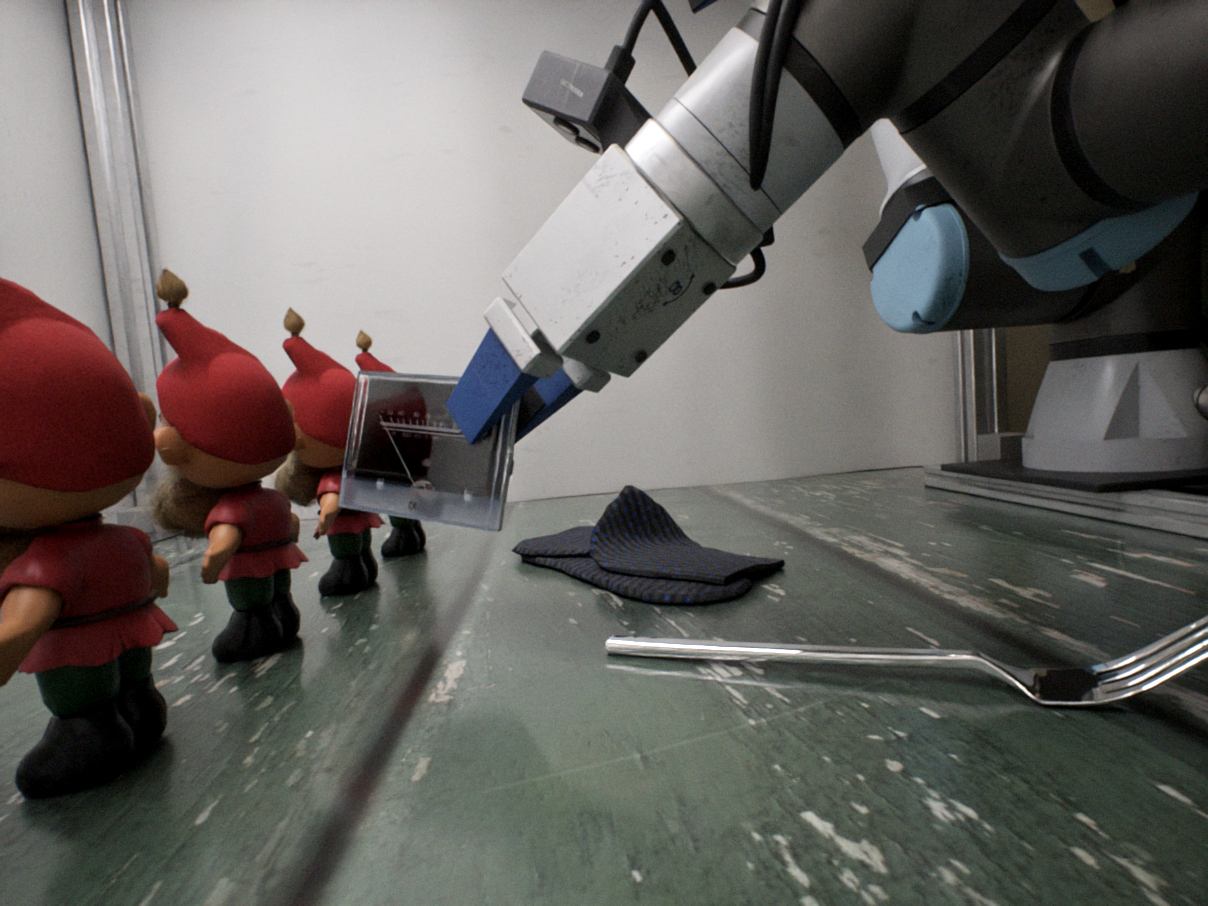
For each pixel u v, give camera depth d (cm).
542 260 28.5
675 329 31.8
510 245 79.9
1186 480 43.7
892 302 50.4
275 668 29.5
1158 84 19.3
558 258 28.1
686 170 25.4
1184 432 46.4
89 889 15.5
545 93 30.0
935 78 23.9
